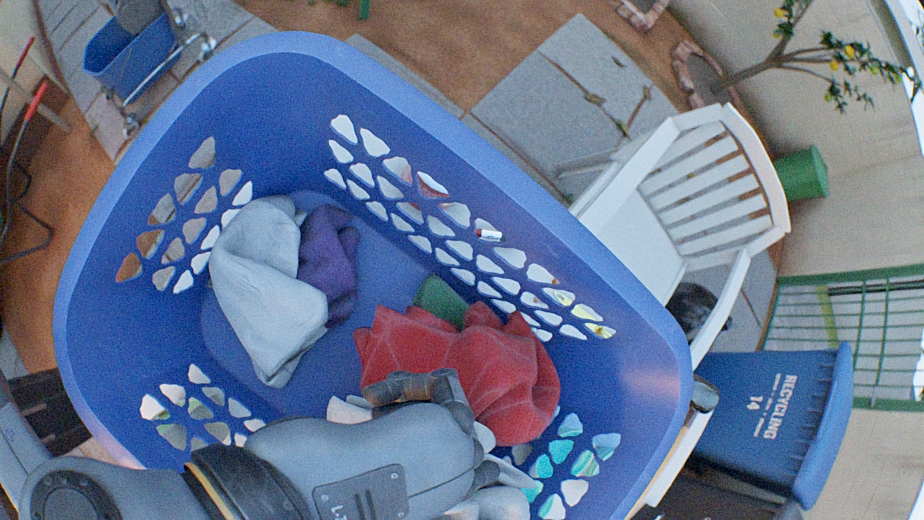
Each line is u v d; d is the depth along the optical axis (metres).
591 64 1.582
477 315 0.431
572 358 0.475
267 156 0.374
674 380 0.331
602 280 0.302
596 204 0.717
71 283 0.168
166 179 0.240
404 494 0.131
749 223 0.831
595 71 1.584
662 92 1.738
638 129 1.626
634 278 0.312
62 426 0.386
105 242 0.194
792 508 0.521
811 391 0.750
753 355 1.141
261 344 0.382
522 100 1.435
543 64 1.490
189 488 0.076
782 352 0.998
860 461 0.608
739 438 0.950
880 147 1.066
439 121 0.270
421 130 0.268
